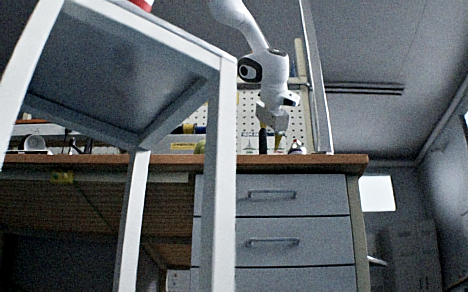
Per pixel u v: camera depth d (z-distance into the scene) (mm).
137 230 883
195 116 1969
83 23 673
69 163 1095
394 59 3831
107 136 936
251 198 1065
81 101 875
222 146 659
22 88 470
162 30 684
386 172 5464
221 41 3708
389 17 3352
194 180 1178
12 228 1648
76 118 897
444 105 4452
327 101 4481
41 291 1857
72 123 888
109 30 645
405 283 4207
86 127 905
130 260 841
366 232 5019
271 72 1269
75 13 606
